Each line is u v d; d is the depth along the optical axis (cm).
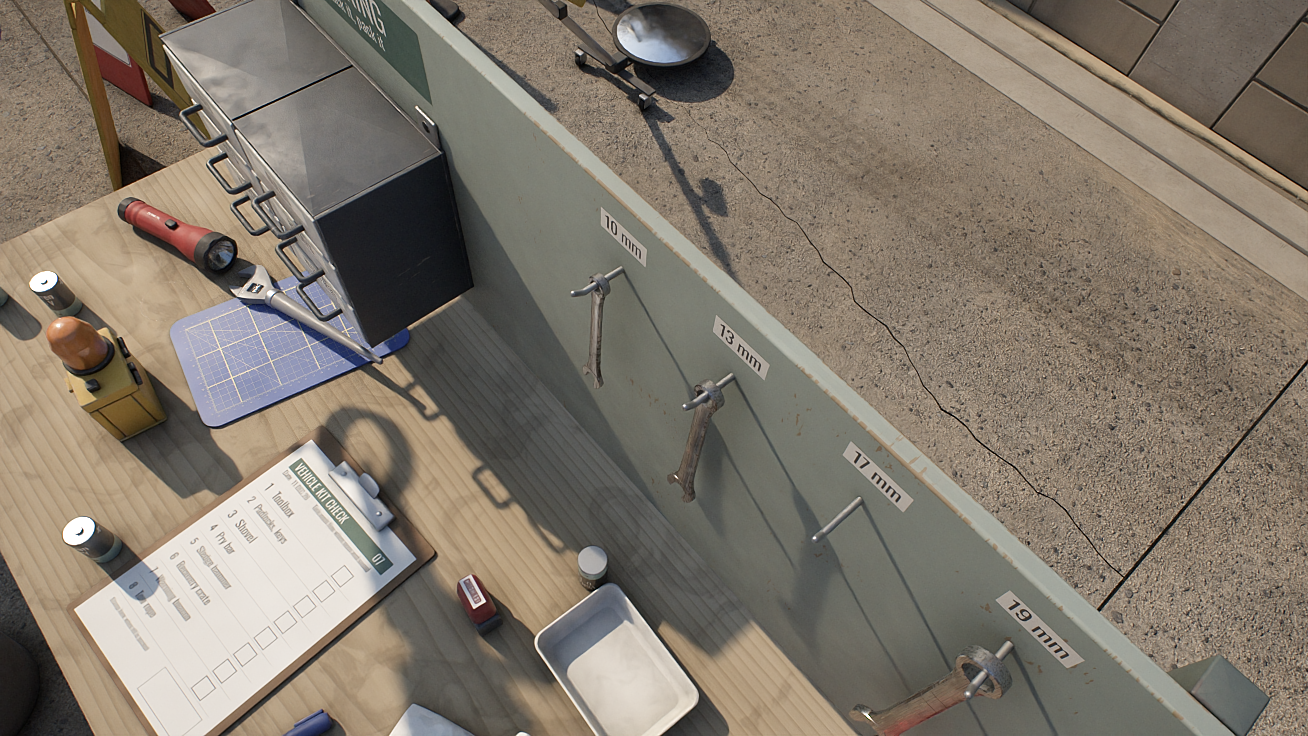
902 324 215.3
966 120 256.6
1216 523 191.6
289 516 96.9
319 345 109.0
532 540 97.6
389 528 96.8
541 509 99.6
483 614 87.1
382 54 76.4
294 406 104.6
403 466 101.4
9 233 213.4
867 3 283.7
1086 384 209.2
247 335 109.2
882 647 64.2
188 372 105.9
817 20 277.4
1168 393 209.3
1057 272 227.4
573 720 87.8
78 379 94.7
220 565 93.5
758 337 52.4
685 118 249.7
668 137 245.1
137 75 232.7
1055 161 249.6
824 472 55.6
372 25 74.2
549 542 97.6
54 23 254.7
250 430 102.6
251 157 79.9
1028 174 246.1
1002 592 47.2
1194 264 231.9
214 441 101.6
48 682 159.8
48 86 240.9
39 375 104.8
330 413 104.4
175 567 93.1
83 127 233.6
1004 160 248.6
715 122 249.6
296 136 77.9
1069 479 195.2
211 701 86.3
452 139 74.8
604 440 90.4
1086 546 186.8
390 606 92.7
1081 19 272.3
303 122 78.9
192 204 120.2
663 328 62.6
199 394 104.4
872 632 64.1
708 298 54.6
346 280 80.9
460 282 93.7
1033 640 47.5
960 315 217.9
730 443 64.9
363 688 88.2
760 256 224.1
